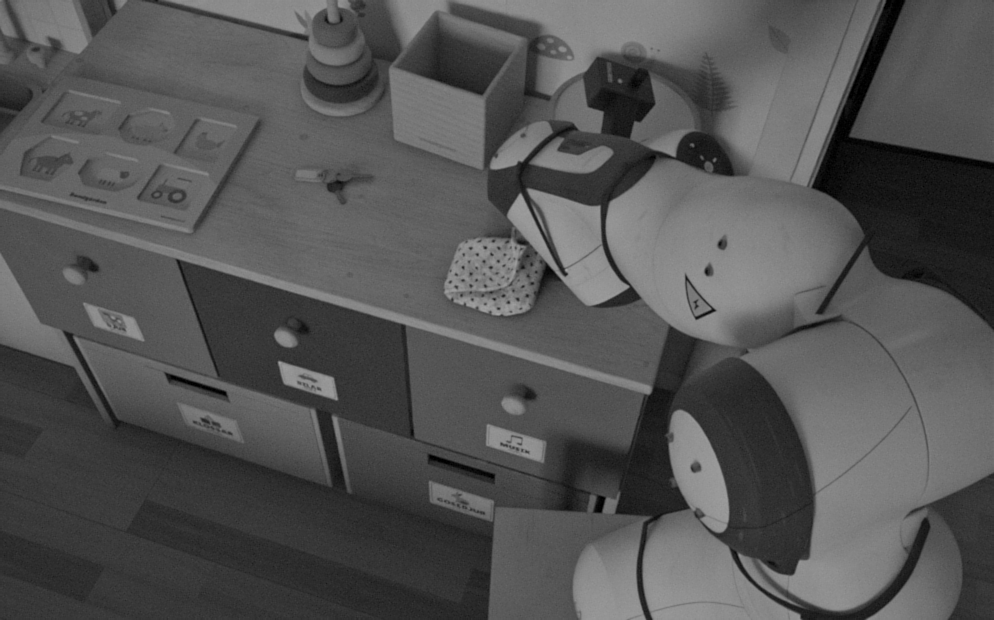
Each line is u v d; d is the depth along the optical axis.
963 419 0.507
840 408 0.499
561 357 1.209
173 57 1.504
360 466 1.665
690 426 0.521
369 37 1.516
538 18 1.393
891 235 2.235
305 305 1.293
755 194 0.582
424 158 1.399
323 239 1.304
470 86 1.466
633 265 0.681
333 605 1.688
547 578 1.177
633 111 1.038
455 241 1.311
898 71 1.873
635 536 0.799
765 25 1.291
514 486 1.546
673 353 1.887
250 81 1.479
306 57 1.419
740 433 0.496
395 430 1.484
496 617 1.147
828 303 0.548
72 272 1.354
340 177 1.361
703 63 1.365
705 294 0.593
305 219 1.323
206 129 1.410
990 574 1.767
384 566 1.732
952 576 0.560
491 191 0.875
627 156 0.707
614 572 0.784
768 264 0.556
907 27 1.798
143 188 1.334
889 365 0.510
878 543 0.550
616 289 0.879
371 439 1.575
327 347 1.359
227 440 1.753
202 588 1.697
